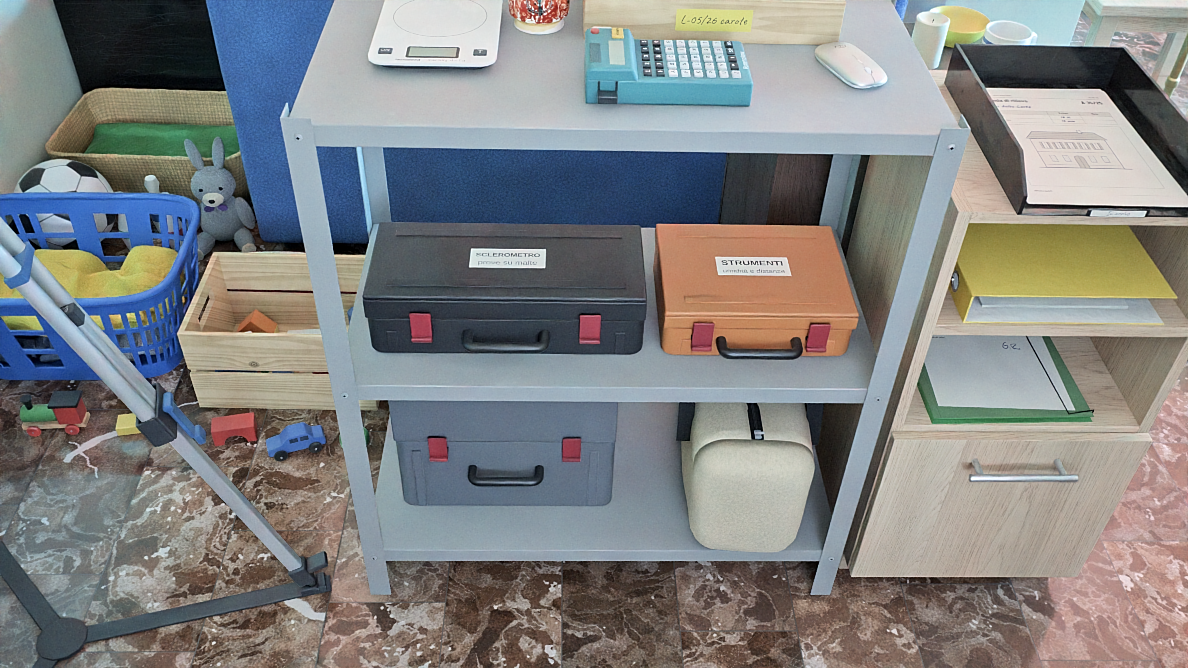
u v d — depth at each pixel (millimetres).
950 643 1780
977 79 1462
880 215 1658
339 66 1320
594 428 1691
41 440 2059
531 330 1517
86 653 1717
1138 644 1789
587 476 1768
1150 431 2170
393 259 1532
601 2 1359
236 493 1617
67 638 1726
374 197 1751
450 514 1802
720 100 1266
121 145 2686
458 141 1232
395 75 1306
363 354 1540
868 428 1566
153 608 1784
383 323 1502
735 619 1802
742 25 1384
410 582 1838
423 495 1787
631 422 1978
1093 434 1604
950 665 1748
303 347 2030
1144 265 1495
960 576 1818
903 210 1547
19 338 2202
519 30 1410
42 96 2621
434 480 1767
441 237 1576
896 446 1593
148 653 1720
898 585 1865
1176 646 1789
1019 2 2393
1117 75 1566
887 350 1462
